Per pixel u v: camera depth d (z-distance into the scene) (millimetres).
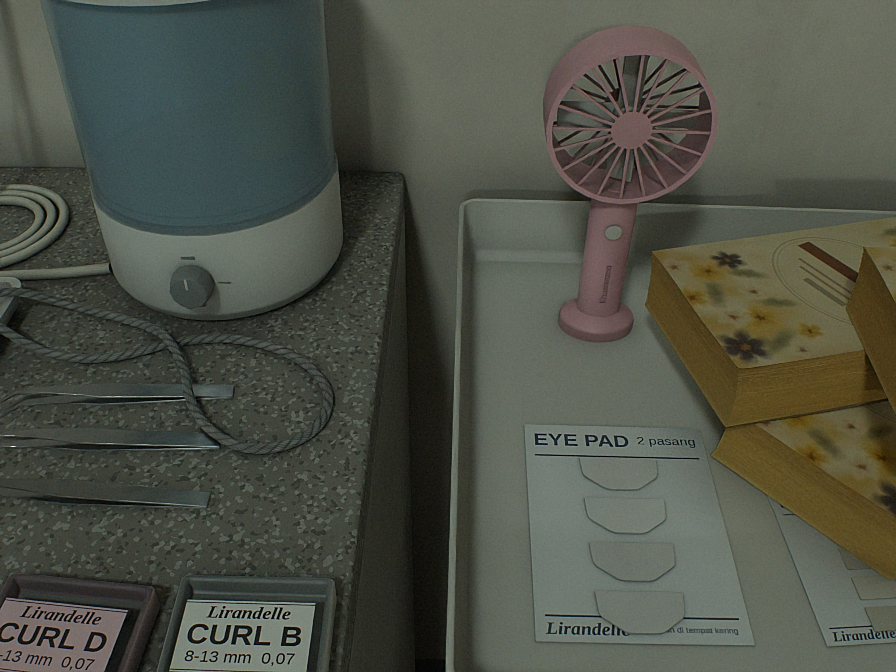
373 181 602
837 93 565
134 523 378
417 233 649
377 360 462
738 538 430
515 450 474
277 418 427
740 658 380
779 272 468
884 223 504
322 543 371
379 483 480
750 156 598
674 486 454
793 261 476
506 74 565
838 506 413
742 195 618
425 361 733
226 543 370
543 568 415
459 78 568
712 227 592
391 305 533
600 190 476
